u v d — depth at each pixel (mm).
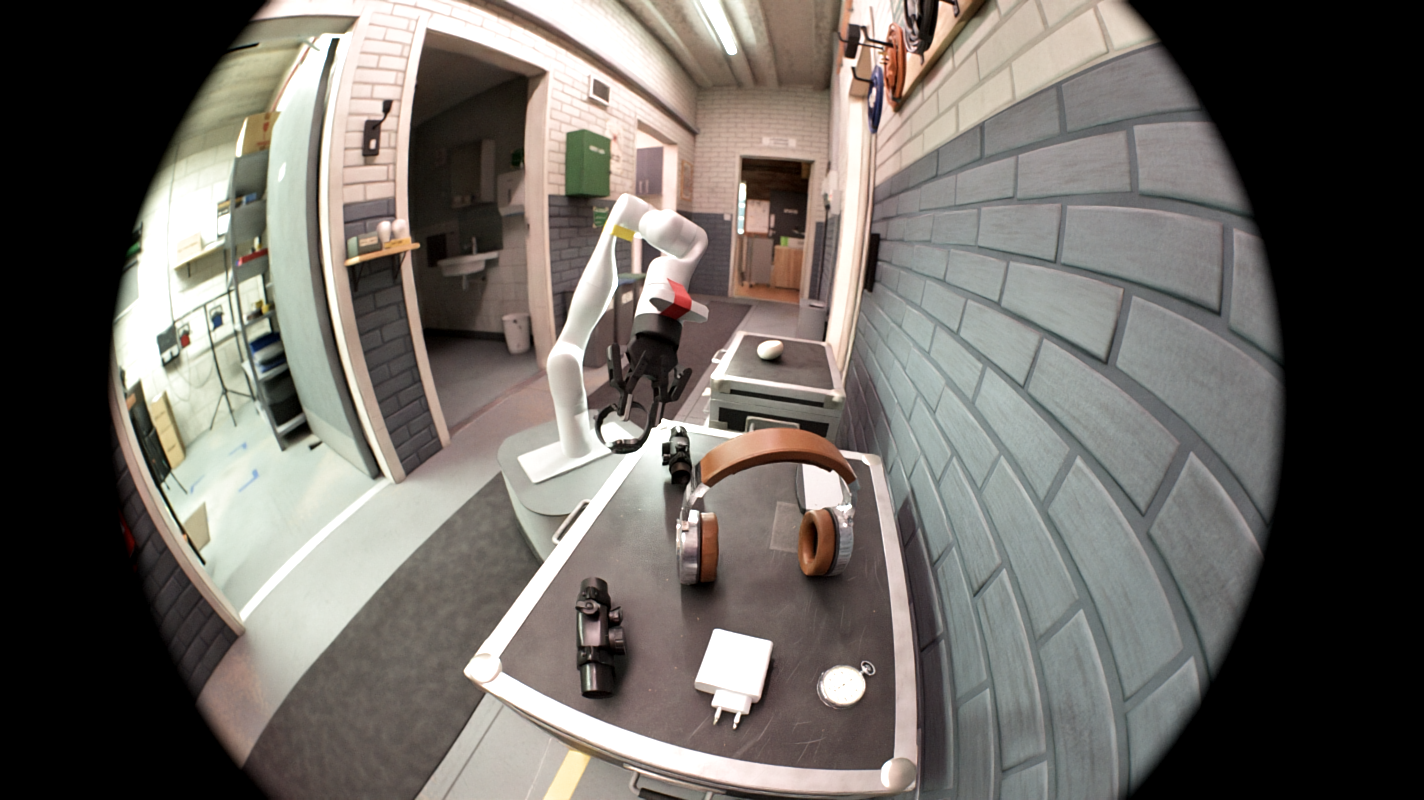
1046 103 161
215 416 1217
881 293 1042
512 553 1018
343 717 333
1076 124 129
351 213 780
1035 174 230
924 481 546
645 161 4136
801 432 341
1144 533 94
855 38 1072
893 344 867
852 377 1406
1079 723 67
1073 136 143
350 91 499
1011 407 319
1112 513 134
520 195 2202
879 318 1042
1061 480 211
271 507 843
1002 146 284
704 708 259
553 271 2144
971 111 340
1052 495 220
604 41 1753
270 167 624
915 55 463
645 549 445
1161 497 85
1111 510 136
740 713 243
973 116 339
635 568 416
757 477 590
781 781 185
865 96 1649
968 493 386
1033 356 279
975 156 366
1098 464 164
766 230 8253
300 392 1263
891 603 358
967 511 377
